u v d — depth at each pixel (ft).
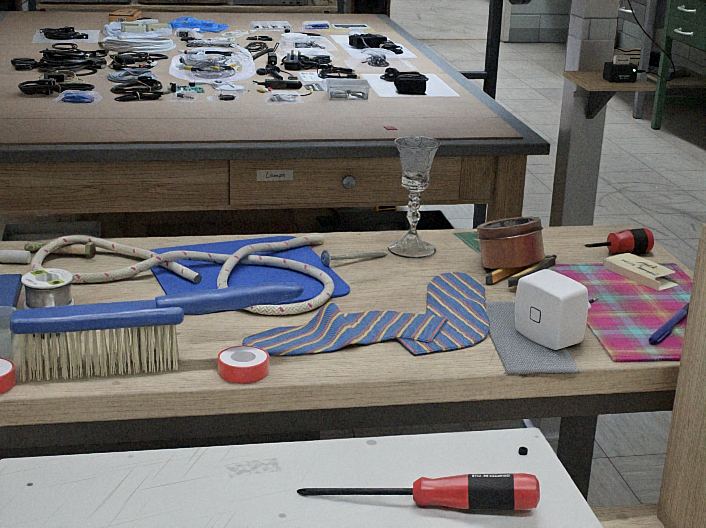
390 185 8.533
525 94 21.526
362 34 11.937
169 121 8.603
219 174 8.289
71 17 13.218
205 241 4.638
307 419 3.612
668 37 18.577
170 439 3.672
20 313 3.414
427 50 12.027
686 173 16.618
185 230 9.660
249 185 8.340
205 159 8.025
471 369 3.589
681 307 4.106
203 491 3.071
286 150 8.102
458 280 4.285
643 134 18.808
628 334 3.862
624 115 20.104
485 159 8.609
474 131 8.620
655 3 19.143
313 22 13.462
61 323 3.390
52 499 3.010
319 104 9.324
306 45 11.798
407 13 31.161
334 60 11.197
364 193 8.520
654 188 15.828
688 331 3.428
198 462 3.212
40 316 3.397
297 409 3.489
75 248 4.403
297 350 3.653
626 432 9.181
